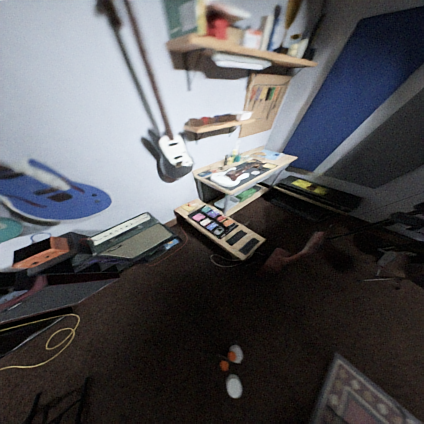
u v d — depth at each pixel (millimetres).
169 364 896
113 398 798
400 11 697
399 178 1177
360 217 1653
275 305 1137
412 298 1171
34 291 704
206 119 822
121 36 456
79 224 894
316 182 1697
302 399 793
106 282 1188
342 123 1134
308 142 1401
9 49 360
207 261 1431
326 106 1123
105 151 677
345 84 978
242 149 1498
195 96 755
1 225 543
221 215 1306
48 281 747
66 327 1038
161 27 496
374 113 1010
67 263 895
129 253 1059
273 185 2216
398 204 1314
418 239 1418
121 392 814
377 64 842
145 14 454
